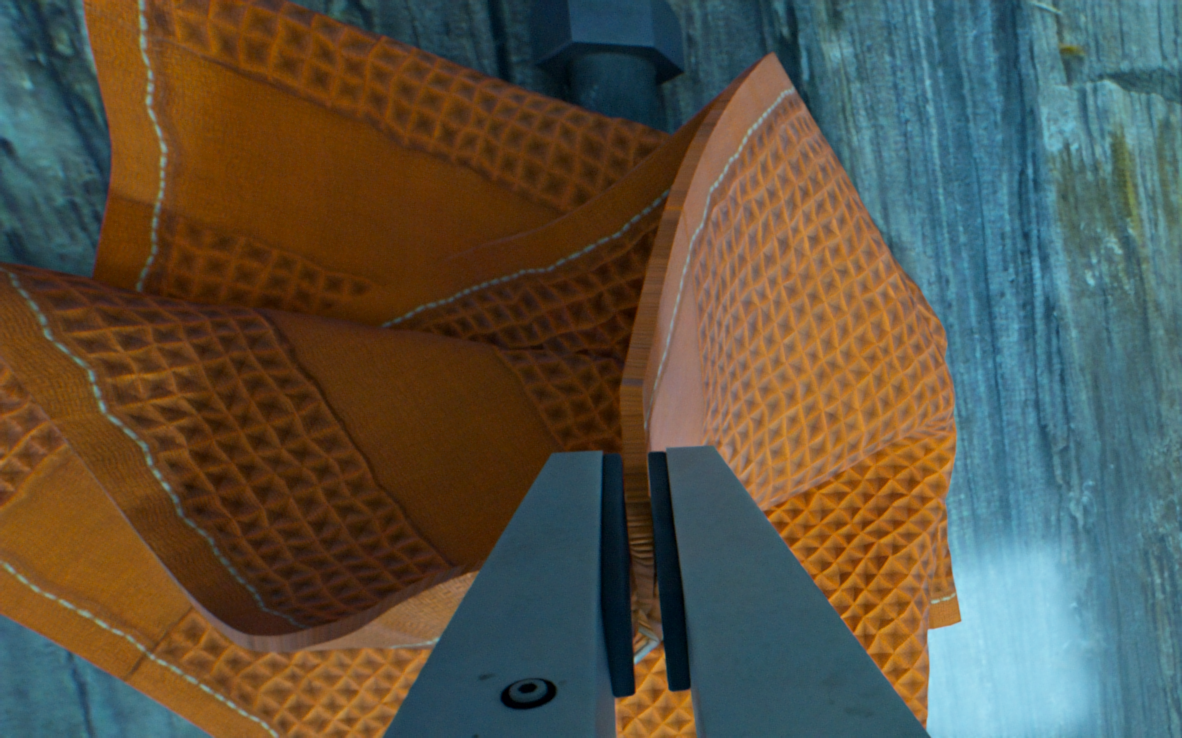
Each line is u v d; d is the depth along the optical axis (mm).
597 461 99
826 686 67
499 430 193
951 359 267
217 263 187
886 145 250
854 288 204
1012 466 280
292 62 173
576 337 202
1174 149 288
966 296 266
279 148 181
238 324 177
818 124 241
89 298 164
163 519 160
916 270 259
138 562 187
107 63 168
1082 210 278
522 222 189
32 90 174
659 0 199
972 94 258
